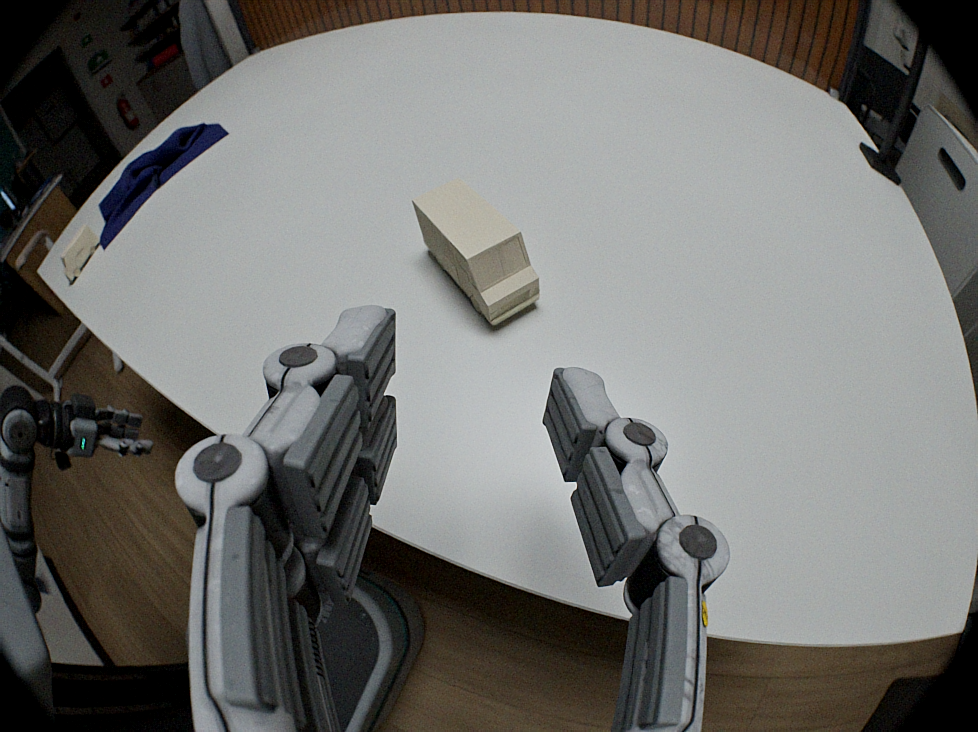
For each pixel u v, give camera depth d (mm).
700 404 182
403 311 227
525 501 172
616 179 265
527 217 252
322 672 54
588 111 319
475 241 188
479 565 161
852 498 142
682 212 244
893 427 152
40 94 1778
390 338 95
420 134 322
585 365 199
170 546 894
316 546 66
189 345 240
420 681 710
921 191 394
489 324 216
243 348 230
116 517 944
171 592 822
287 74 527
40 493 1010
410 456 187
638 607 62
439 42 478
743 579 139
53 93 1954
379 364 89
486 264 189
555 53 410
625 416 184
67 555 864
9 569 102
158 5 1565
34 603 207
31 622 89
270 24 672
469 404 196
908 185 450
